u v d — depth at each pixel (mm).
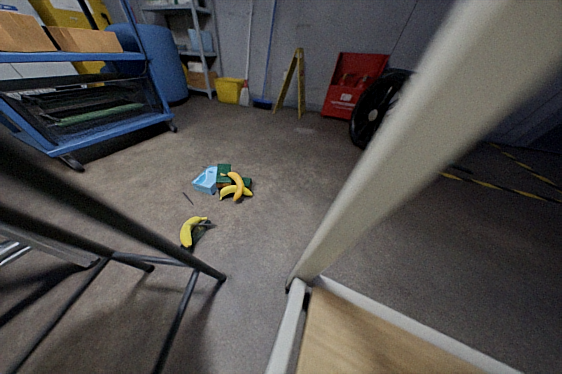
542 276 560
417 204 808
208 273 388
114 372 355
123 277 499
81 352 376
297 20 1535
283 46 1715
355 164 1076
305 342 275
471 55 71
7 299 445
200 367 367
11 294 454
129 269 517
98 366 361
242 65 2029
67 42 747
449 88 80
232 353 386
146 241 201
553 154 1342
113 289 474
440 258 594
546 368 390
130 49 1327
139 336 401
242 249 586
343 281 519
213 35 1951
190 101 2087
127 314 432
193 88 2193
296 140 1323
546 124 1279
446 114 87
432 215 756
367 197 144
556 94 1179
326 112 1768
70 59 712
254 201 773
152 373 229
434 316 459
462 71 75
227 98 2046
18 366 231
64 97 821
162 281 495
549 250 641
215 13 1793
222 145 1196
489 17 64
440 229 696
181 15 1964
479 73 73
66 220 645
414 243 637
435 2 1153
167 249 237
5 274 491
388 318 320
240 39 1851
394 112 120
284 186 868
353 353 268
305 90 1896
